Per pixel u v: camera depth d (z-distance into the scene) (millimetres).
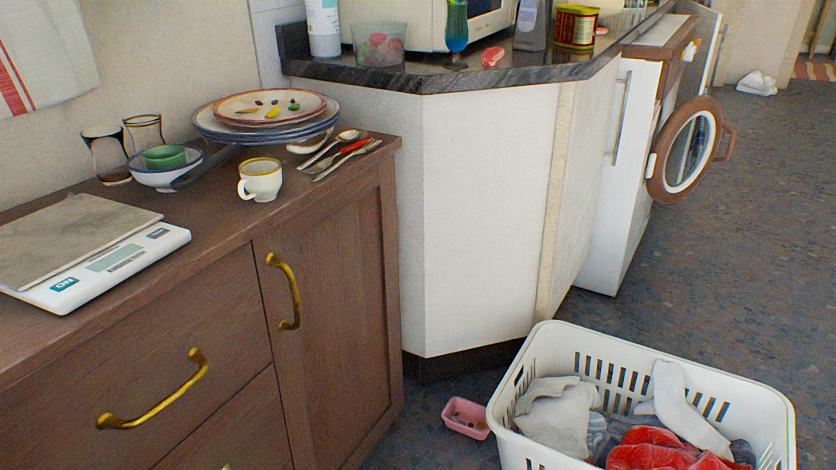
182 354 730
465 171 1231
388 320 1233
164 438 738
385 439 1427
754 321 1820
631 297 1939
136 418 646
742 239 2272
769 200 2572
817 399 1531
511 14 1440
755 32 4084
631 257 2094
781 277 2035
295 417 999
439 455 1382
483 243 1342
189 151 903
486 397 1546
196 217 789
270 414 931
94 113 915
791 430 1120
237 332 812
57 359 583
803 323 1809
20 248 668
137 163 871
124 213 743
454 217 1281
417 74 1083
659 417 1277
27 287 602
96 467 657
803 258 2143
